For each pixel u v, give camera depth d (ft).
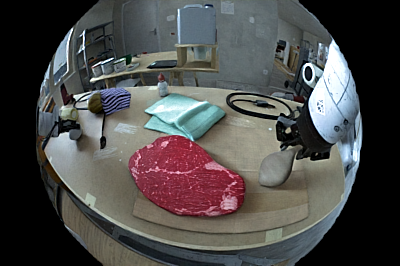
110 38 5.979
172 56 3.576
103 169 0.959
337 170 0.811
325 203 0.602
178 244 0.607
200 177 0.894
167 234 0.655
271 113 1.515
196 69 2.693
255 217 0.713
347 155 0.206
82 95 2.103
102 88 6.578
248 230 0.650
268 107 1.603
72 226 0.495
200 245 0.606
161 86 1.621
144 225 0.682
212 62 2.593
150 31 6.244
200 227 0.692
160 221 0.709
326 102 0.252
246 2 4.056
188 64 2.924
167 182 0.856
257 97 1.765
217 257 1.758
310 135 0.400
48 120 0.496
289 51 11.439
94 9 1.856
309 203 0.689
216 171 0.926
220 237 0.644
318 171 0.892
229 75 7.827
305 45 12.865
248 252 2.034
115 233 1.920
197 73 8.040
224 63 7.316
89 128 1.331
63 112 1.340
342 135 0.223
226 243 0.608
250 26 5.283
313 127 0.365
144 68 2.907
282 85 8.380
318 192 0.731
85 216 0.793
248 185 0.893
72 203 0.827
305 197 0.734
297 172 0.920
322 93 0.266
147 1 4.416
